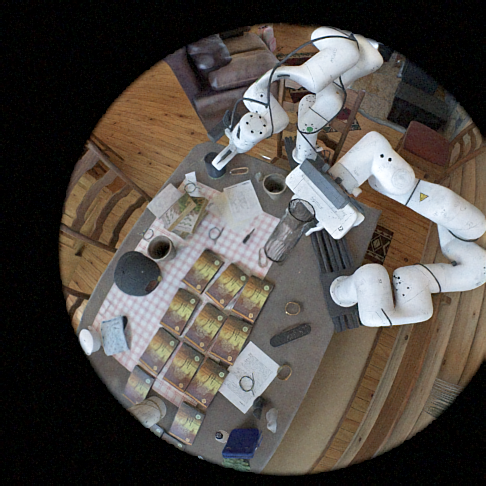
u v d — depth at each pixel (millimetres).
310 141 870
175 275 871
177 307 812
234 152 613
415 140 1428
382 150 384
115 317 801
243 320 820
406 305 496
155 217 955
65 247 1423
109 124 2210
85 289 1577
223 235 928
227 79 1464
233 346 772
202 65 1363
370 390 1384
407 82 1948
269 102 478
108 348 746
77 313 1507
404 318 477
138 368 731
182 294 827
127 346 764
